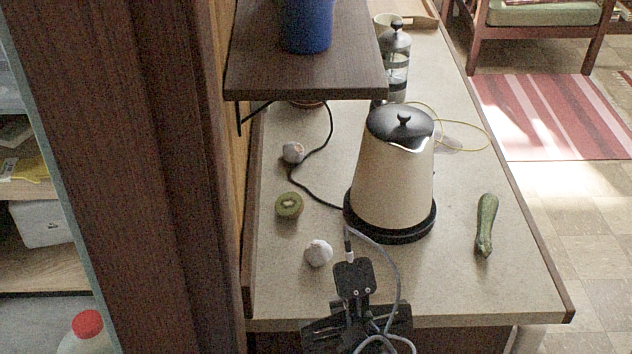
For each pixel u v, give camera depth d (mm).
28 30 500
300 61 802
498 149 1312
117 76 519
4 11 489
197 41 520
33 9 489
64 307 2052
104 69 527
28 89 548
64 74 529
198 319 769
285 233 1101
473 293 997
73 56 518
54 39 507
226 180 664
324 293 993
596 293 2132
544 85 3250
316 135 1344
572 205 2497
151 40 511
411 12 1847
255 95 751
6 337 1955
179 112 560
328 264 1043
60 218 2041
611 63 3468
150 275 709
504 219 1138
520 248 1079
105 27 489
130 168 602
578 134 2892
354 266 719
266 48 829
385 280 1016
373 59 809
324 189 1199
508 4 3057
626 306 2088
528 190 2569
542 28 3148
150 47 515
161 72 532
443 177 1234
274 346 1008
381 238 1071
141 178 595
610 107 3086
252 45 836
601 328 2014
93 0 473
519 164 2710
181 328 760
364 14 921
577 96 3166
